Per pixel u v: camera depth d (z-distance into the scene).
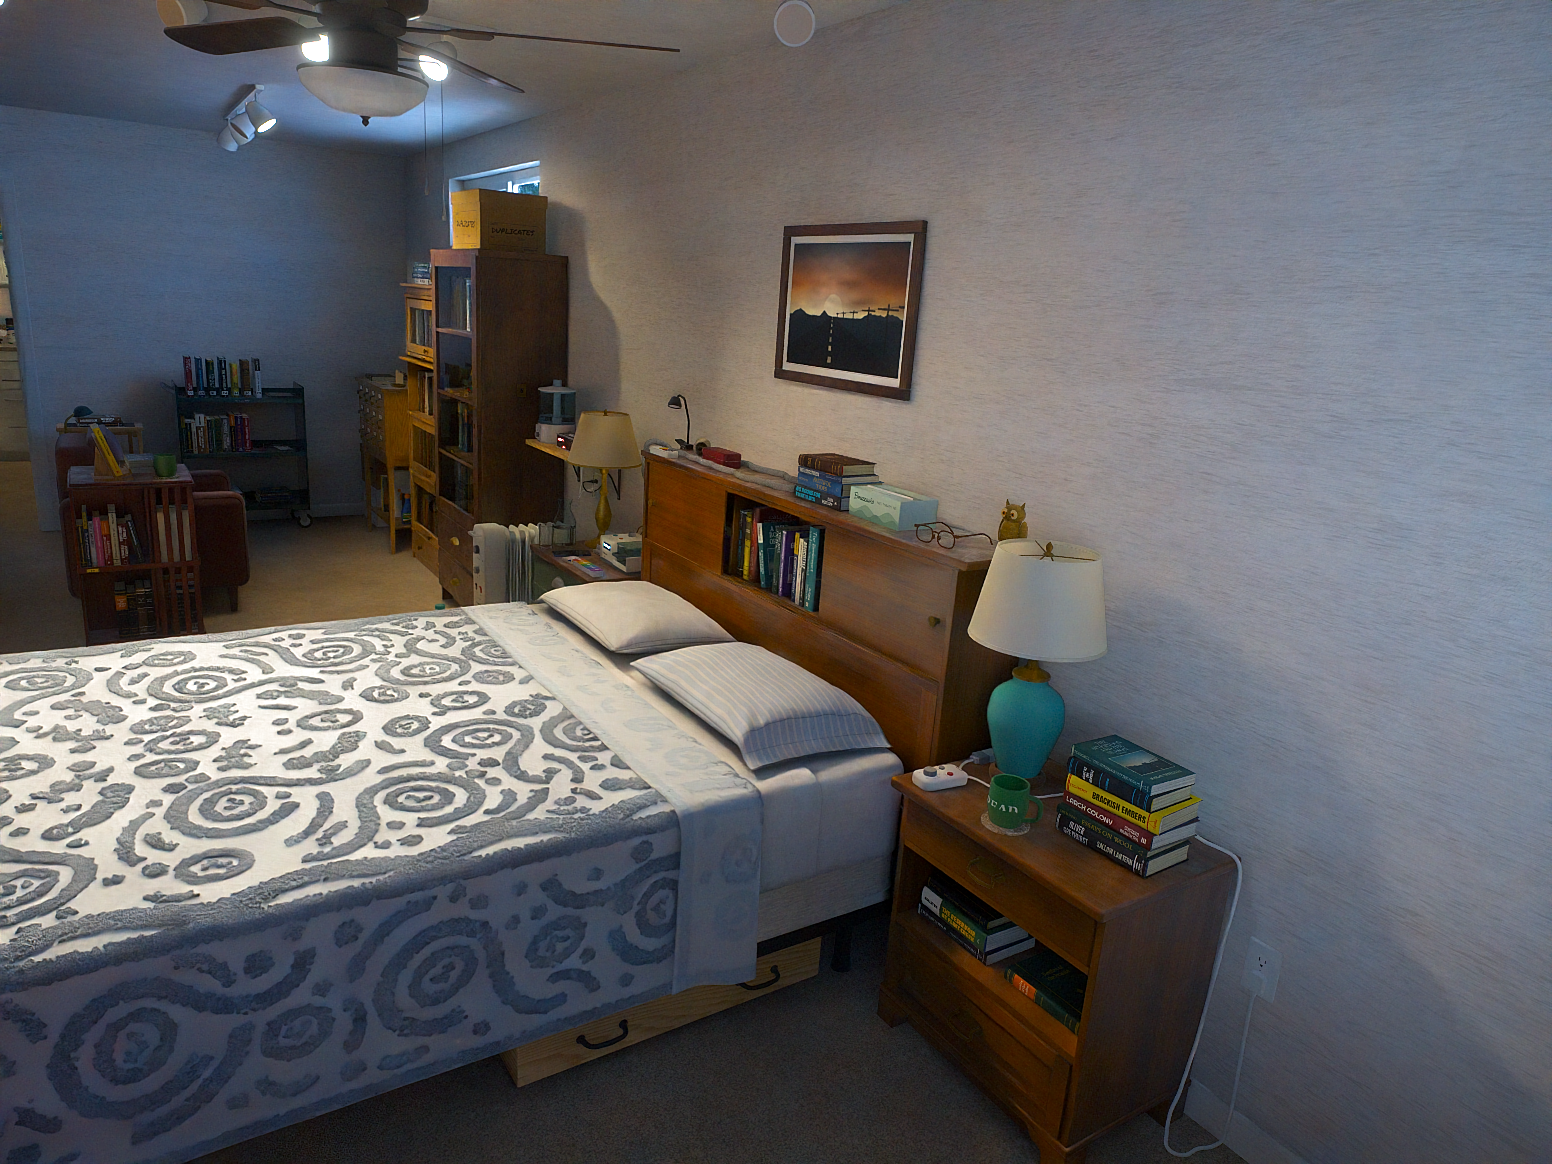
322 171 6.632
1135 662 2.255
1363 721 1.849
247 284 6.567
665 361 3.983
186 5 2.773
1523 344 1.590
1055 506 2.406
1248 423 1.983
